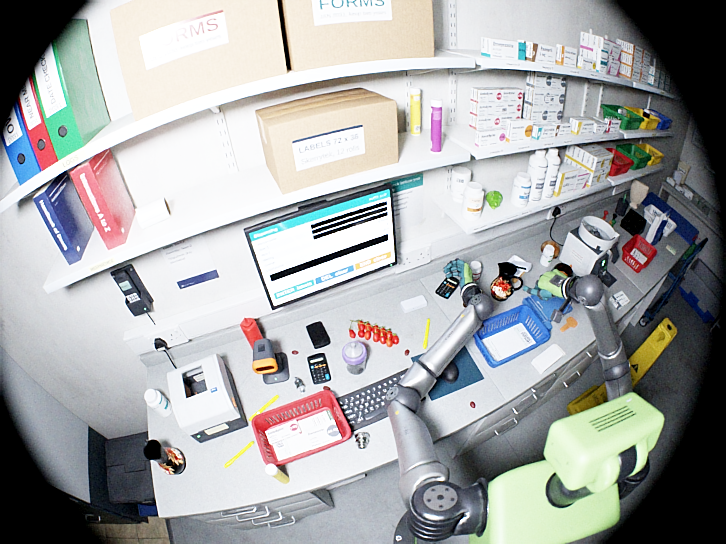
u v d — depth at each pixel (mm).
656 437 266
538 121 1006
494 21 788
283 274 934
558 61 749
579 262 1258
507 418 1354
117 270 860
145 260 897
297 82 568
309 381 1080
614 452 265
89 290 860
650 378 1646
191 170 799
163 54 434
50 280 585
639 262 1216
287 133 633
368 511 1428
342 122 666
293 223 866
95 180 535
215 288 1067
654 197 1814
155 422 957
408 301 1275
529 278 1330
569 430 325
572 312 1164
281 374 1085
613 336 644
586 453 274
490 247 1447
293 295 986
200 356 1175
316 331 1217
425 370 813
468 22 775
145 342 1029
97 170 547
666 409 1419
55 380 994
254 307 1122
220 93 525
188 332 1079
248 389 1066
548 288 761
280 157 659
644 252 1346
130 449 1266
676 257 1299
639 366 1150
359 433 895
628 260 1293
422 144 870
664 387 1548
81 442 1112
